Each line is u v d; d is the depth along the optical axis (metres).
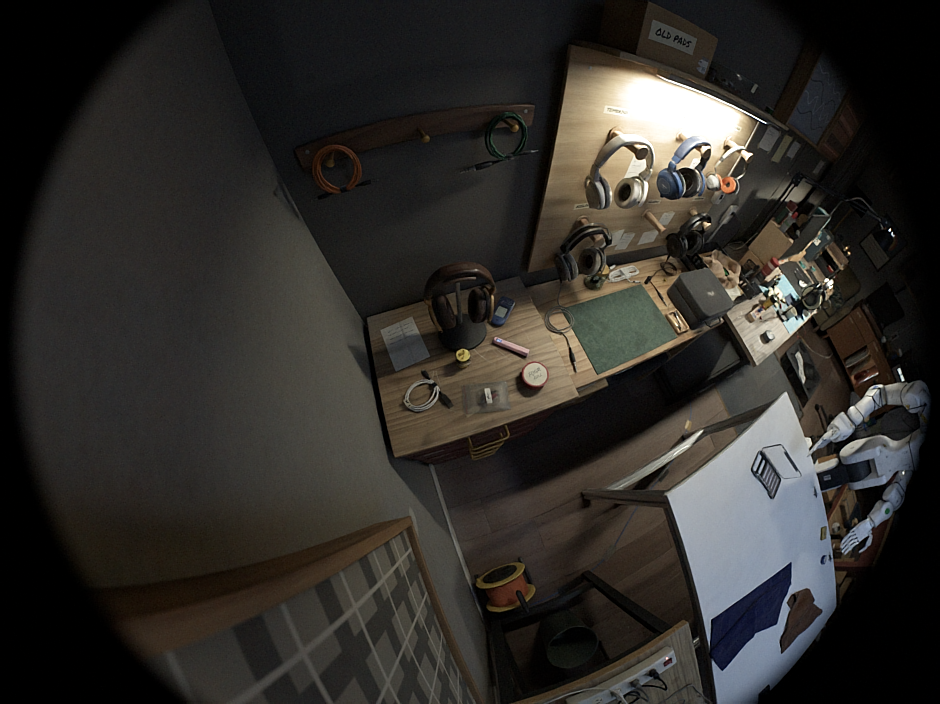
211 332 0.191
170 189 0.137
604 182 0.536
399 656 0.168
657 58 0.254
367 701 0.089
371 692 0.100
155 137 0.105
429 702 0.144
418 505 0.787
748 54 0.261
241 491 0.169
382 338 0.806
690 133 0.492
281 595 0.095
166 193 0.133
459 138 0.461
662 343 0.867
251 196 0.290
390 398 0.722
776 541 0.464
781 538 0.463
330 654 0.101
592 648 0.724
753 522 0.520
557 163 0.536
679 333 0.876
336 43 0.240
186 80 0.119
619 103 0.413
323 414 0.394
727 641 0.324
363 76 0.304
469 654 0.512
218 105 0.188
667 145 0.526
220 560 0.112
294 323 0.379
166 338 0.134
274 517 0.195
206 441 0.152
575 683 0.364
